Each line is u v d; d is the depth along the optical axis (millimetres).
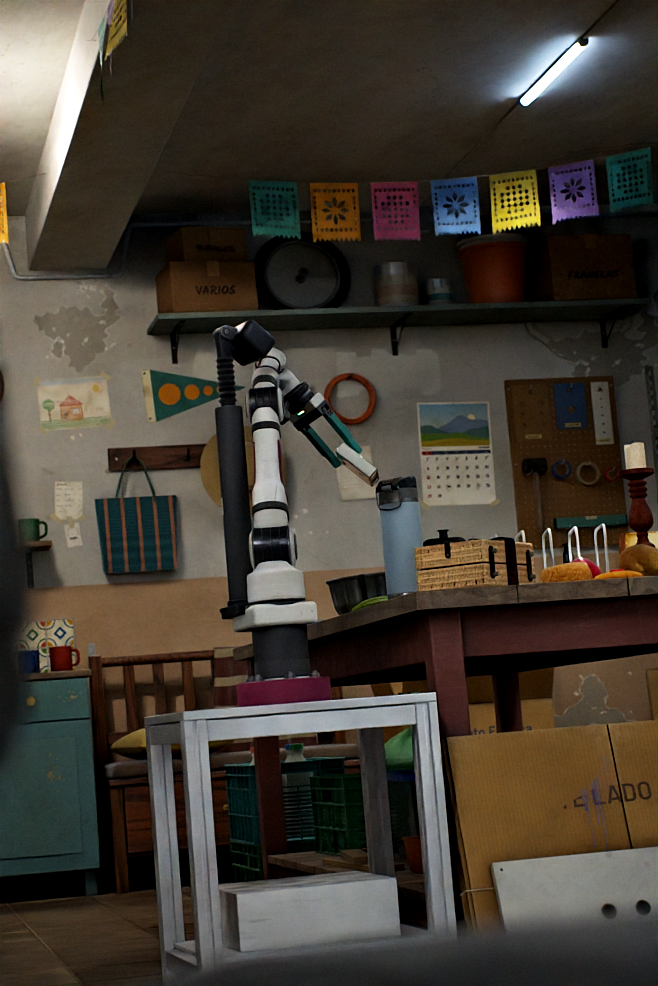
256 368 4079
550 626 3723
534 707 7391
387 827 3834
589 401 8176
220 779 7158
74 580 7640
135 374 7799
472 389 8095
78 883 7386
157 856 3716
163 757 3744
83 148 6228
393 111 6828
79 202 6843
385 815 3836
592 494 8125
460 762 3580
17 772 7037
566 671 8023
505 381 8108
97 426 7736
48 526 7646
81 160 6354
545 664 5183
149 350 7824
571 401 8150
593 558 8112
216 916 3379
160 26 5217
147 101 5820
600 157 7604
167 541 7672
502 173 7039
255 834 5463
